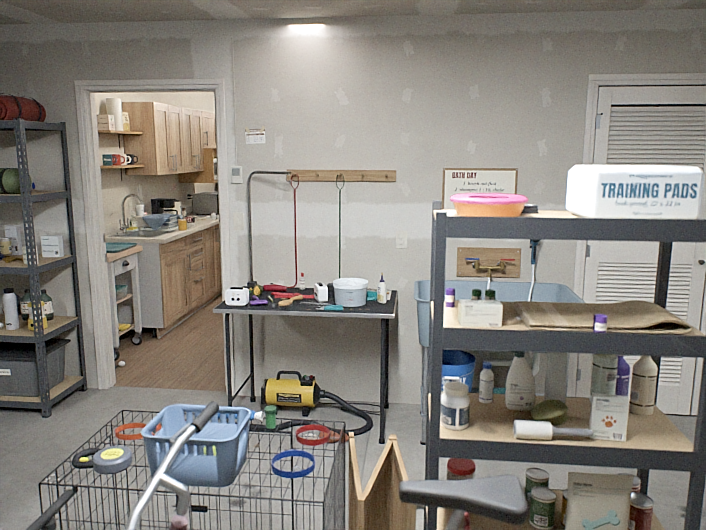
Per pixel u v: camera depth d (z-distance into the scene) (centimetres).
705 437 162.8
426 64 356.8
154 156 564.4
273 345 400.2
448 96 358.8
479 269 374.2
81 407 389.7
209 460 183.4
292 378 403.0
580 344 161.9
